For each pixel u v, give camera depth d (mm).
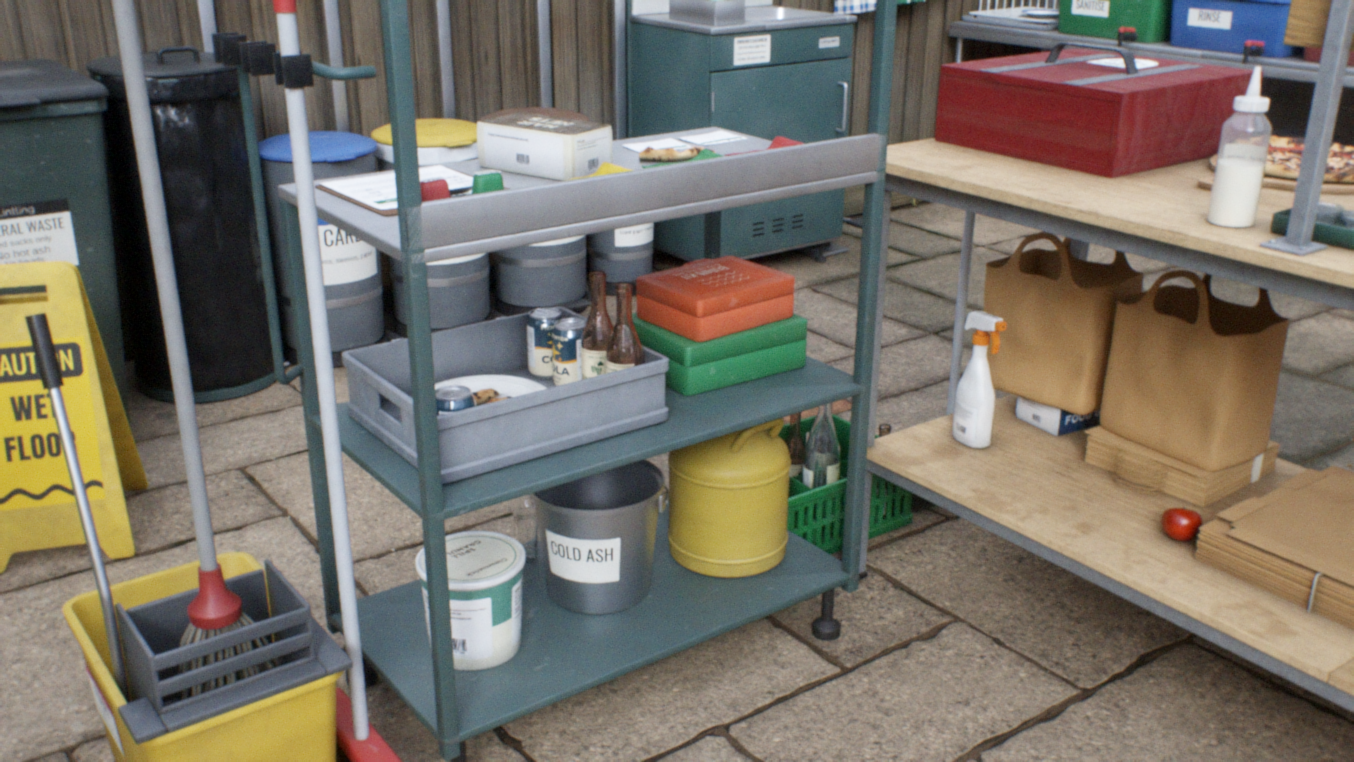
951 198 2243
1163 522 2218
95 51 3551
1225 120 2320
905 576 2702
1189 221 1917
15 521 2689
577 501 2414
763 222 4519
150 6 3594
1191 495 2353
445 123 3894
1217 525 2148
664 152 2185
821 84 4484
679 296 2220
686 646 2218
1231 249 1807
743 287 2254
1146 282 4612
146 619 1853
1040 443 2592
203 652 1751
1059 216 2028
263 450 3264
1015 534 2296
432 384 1760
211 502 3000
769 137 4418
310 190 1700
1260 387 2326
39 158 2945
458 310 3975
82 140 2984
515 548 2166
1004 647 2466
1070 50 2605
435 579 1862
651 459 3225
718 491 2341
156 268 1629
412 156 1640
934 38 5424
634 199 1865
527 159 2082
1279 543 2078
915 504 2960
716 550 2387
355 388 2098
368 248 3748
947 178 2194
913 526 2906
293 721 1847
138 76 1542
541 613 2296
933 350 3960
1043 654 2438
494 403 1913
